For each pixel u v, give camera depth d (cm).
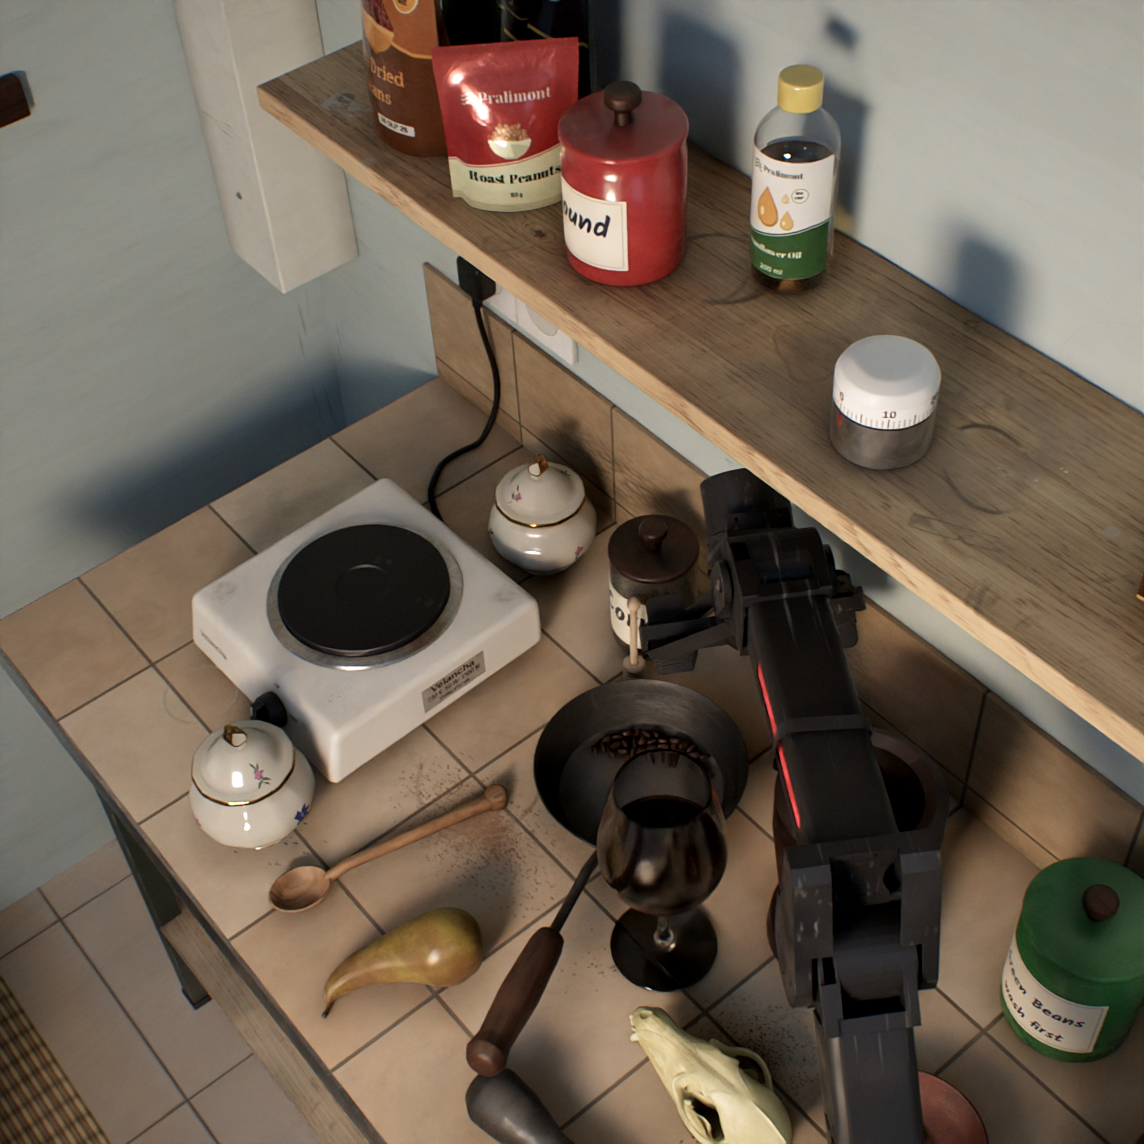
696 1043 121.8
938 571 94.9
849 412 98.3
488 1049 118.2
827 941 94.8
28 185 165.8
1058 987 118.7
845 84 109.2
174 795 146.3
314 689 144.5
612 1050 127.9
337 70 134.9
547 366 160.8
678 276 114.4
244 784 135.7
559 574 161.6
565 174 110.3
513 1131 120.1
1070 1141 121.2
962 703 133.3
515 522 155.4
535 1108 120.9
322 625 147.8
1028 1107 123.1
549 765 143.8
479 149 117.4
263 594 152.3
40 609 162.1
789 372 107.1
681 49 120.9
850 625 128.1
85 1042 210.0
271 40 161.4
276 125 167.4
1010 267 105.6
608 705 147.6
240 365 197.0
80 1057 208.6
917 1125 97.7
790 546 108.5
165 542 167.4
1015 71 97.3
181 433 197.0
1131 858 125.8
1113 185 95.7
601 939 134.4
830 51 108.7
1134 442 101.1
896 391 96.5
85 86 163.8
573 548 157.2
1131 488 98.5
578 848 140.4
